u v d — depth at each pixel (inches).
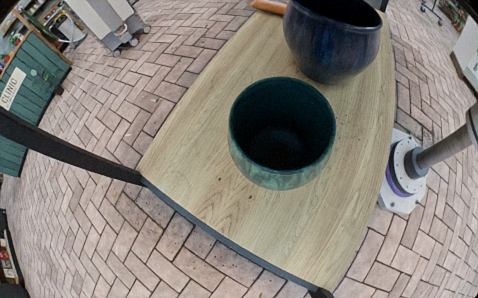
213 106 22.44
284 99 16.33
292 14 13.56
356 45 11.30
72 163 12.30
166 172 21.09
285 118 18.16
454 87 16.73
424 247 13.61
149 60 42.40
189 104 23.49
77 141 40.62
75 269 28.37
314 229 15.27
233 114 13.05
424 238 14.26
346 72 14.63
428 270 11.08
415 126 20.66
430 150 11.43
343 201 15.30
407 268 13.90
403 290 12.45
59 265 29.87
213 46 37.80
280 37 24.05
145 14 58.13
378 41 10.82
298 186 12.59
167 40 43.86
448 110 17.38
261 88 13.95
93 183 34.00
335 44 12.24
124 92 40.60
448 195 13.80
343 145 17.00
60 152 10.82
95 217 31.07
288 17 14.47
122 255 27.02
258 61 23.25
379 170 14.96
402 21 28.12
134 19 42.24
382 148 15.50
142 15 58.69
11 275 26.33
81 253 29.32
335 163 16.70
